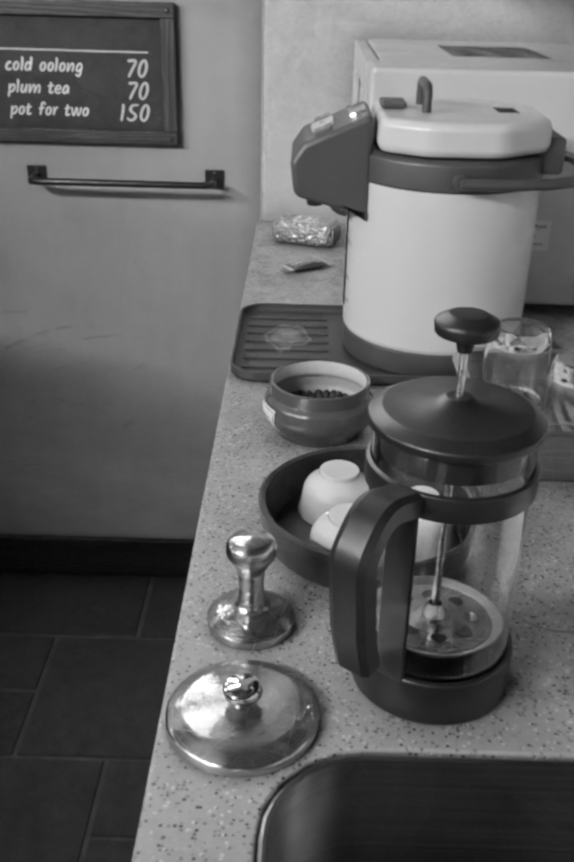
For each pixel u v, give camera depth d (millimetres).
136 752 1514
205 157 1564
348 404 822
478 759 519
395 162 889
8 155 1568
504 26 1413
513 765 518
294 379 899
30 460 1833
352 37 1424
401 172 889
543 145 899
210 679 553
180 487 1855
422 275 923
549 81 1048
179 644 597
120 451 1821
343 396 897
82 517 1891
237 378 975
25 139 1540
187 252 1638
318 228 1402
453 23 1412
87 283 1667
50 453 1826
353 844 549
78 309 1690
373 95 1059
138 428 1797
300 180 921
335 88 1457
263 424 880
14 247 1640
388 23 1414
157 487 1856
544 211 1114
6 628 1784
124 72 1498
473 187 863
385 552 501
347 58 1437
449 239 903
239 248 1633
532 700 559
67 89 1510
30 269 1657
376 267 947
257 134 1545
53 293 1677
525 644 605
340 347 1048
